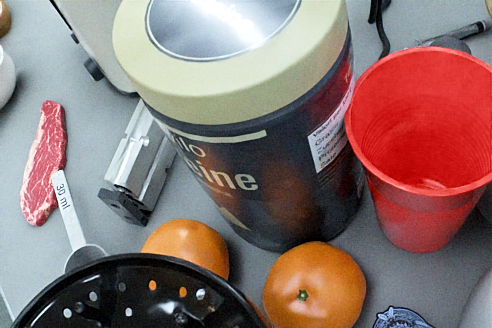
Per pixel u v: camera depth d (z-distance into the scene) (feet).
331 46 0.744
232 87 0.707
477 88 0.926
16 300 1.393
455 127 1.058
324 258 1.073
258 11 0.768
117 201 1.263
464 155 1.091
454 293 1.116
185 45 0.770
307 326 1.041
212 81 0.722
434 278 1.145
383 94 1.000
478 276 1.119
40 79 1.828
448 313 1.097
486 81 0.892
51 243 1.459
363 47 1.524
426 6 1.545
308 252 1.093
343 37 0.781
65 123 1.680
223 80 0.718
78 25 1.364
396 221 1.016
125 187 1.321
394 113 1.060
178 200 1.423
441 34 1.478
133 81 0.774
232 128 0.783
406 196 0.854
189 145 0.869
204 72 0.734
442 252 1.169
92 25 1.341
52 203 1.490
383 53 1.465
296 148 0.860
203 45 0.760
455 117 1.034
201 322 0.798
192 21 0.793
